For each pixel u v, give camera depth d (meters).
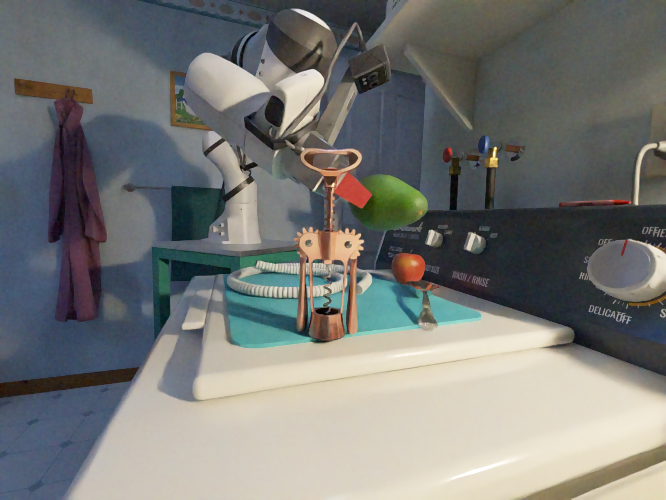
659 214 0.339
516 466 0.193
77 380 1.822
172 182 1.894
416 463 0.183
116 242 1.828
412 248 0.746
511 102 0.721
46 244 1.718
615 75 0.527
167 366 0.292
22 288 1.703
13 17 1.579
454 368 0.304
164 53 1.813
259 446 0.193
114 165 1.787
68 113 1.623
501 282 0.493
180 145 1.889
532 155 0.672
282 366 0.256
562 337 0.363
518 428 0.217
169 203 1.901
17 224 1.668
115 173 1.792
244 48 0.575
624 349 0.332
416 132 2.125
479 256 0.549
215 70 0.359
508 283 0.481
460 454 0.191
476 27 0.676
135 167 1.822
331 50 0.395
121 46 1.741
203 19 1.862
